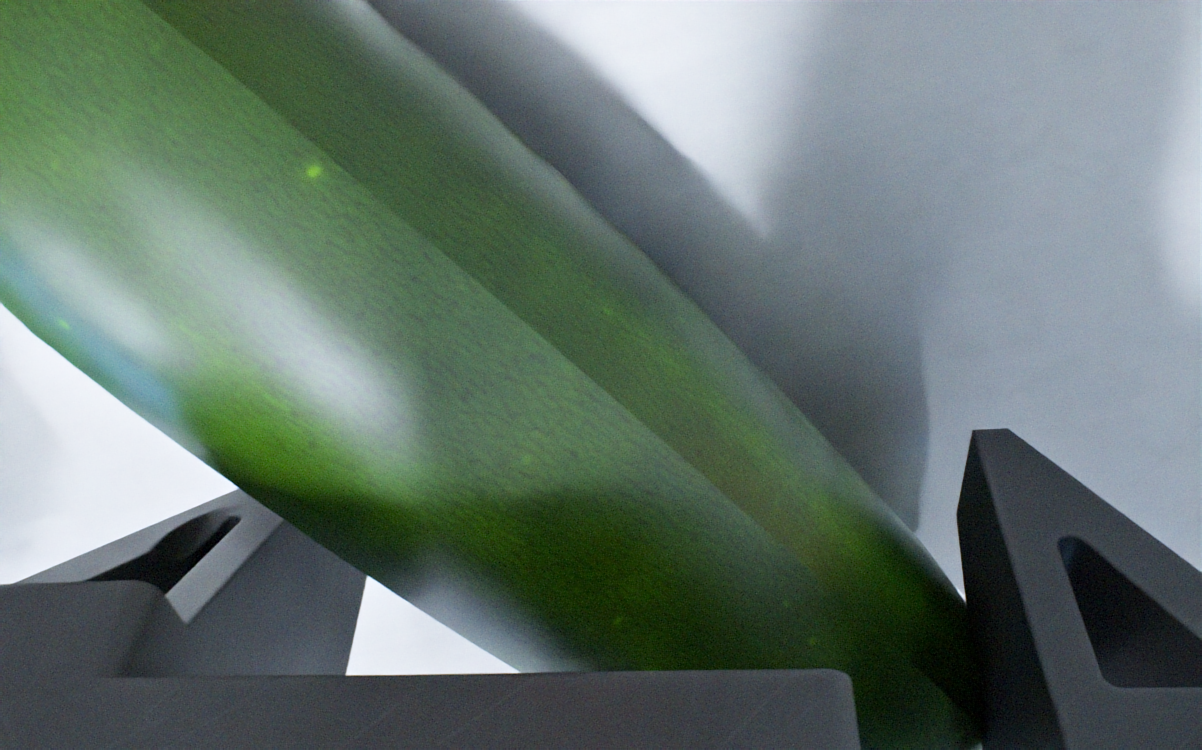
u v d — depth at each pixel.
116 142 0.085
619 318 0.097
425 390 0.090
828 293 0.132
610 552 0.097
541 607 0.100
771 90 0.120
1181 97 0.115
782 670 0.075
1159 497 0.142
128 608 0.086
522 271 0.093
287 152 0.087
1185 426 0.136
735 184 0.126
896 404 0.139
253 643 0.105
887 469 0.145
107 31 0.085
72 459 0.161
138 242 0.087
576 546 0.096
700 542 0.099
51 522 0.169
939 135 0.121
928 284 0.130
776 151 0.124
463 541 0.096
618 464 0.095
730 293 0.134
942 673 0.119
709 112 0.122
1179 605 0.102
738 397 0.105
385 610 0.170
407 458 0.092
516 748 0.073
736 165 0.125
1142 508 0.143
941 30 0.115
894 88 0.119
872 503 0.120
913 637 0.116
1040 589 0.105
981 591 0.122
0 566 0.175
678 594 0.100
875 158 0.123
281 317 0.088
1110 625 0.111
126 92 0.085
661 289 0.105
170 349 0.091
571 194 0.105
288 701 0.078
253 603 0.106
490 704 0.076
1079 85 0.116
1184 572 0.105
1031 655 0.103
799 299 0.133
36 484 0.165
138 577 0.109
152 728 0.078
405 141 0.091
